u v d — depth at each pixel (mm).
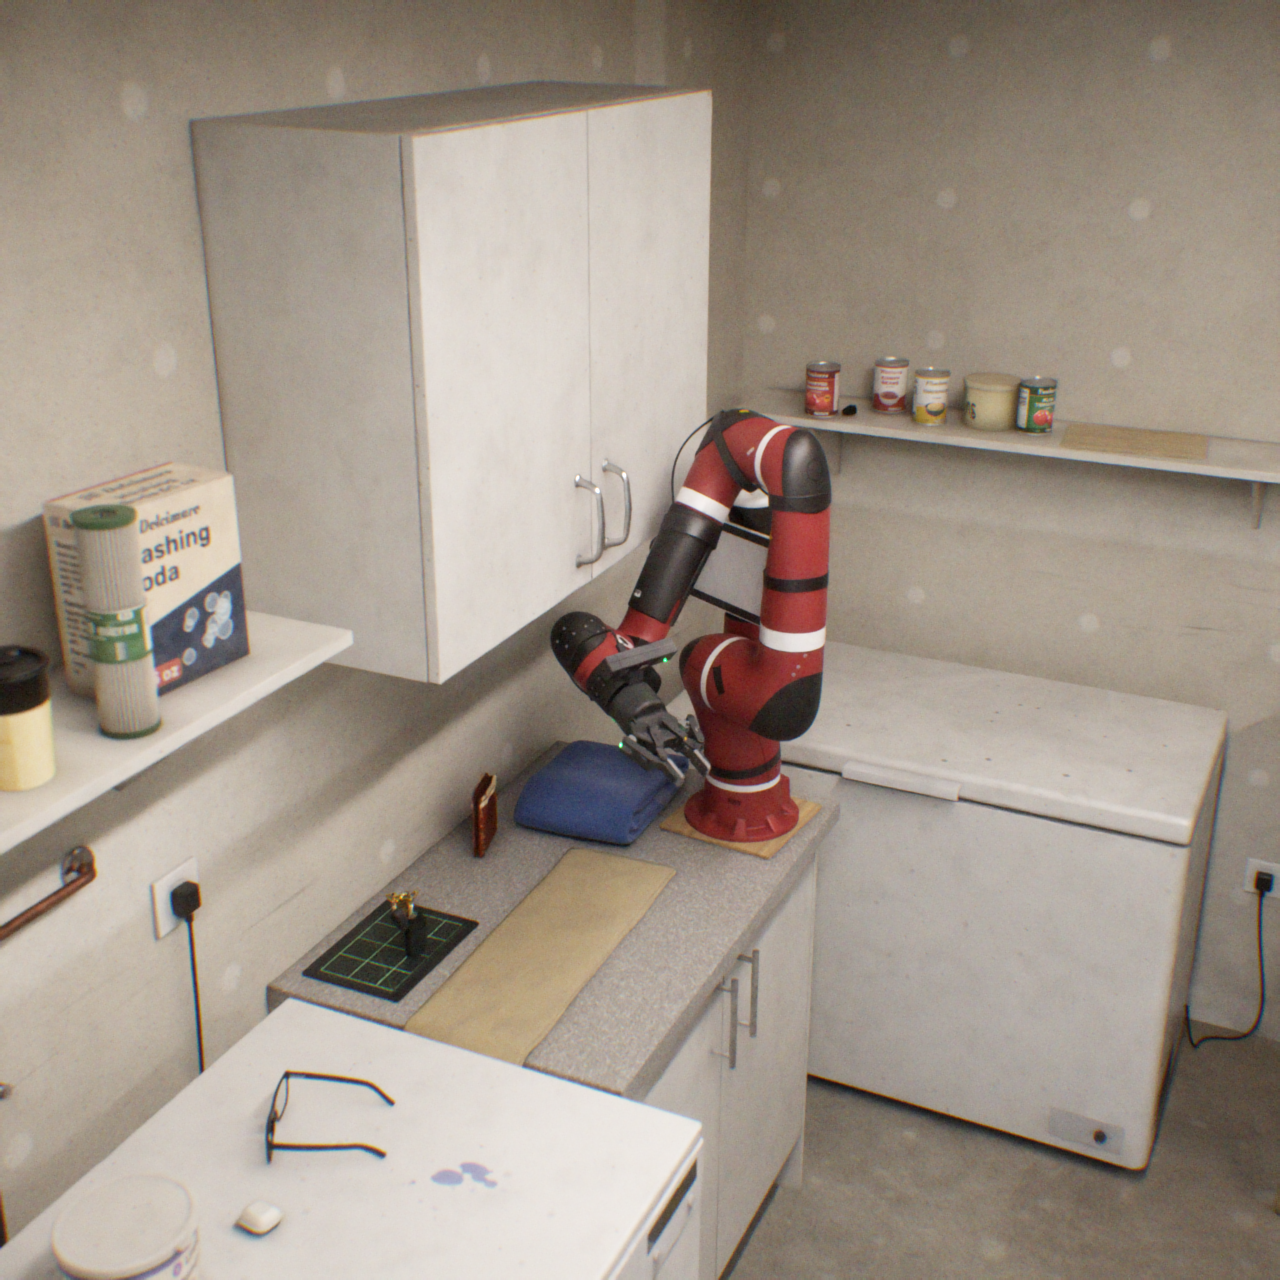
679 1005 2449
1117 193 3396
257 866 2423
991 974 3397
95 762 1745
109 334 1972
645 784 2979
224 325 2124
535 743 3199
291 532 2196
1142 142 3344
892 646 3965
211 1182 2011
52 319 1888
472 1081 2187
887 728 3459
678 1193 2060
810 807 3008
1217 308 3391
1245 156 3274
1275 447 3394
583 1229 1936
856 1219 3329
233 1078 2194
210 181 2056
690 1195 2107
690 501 2617
